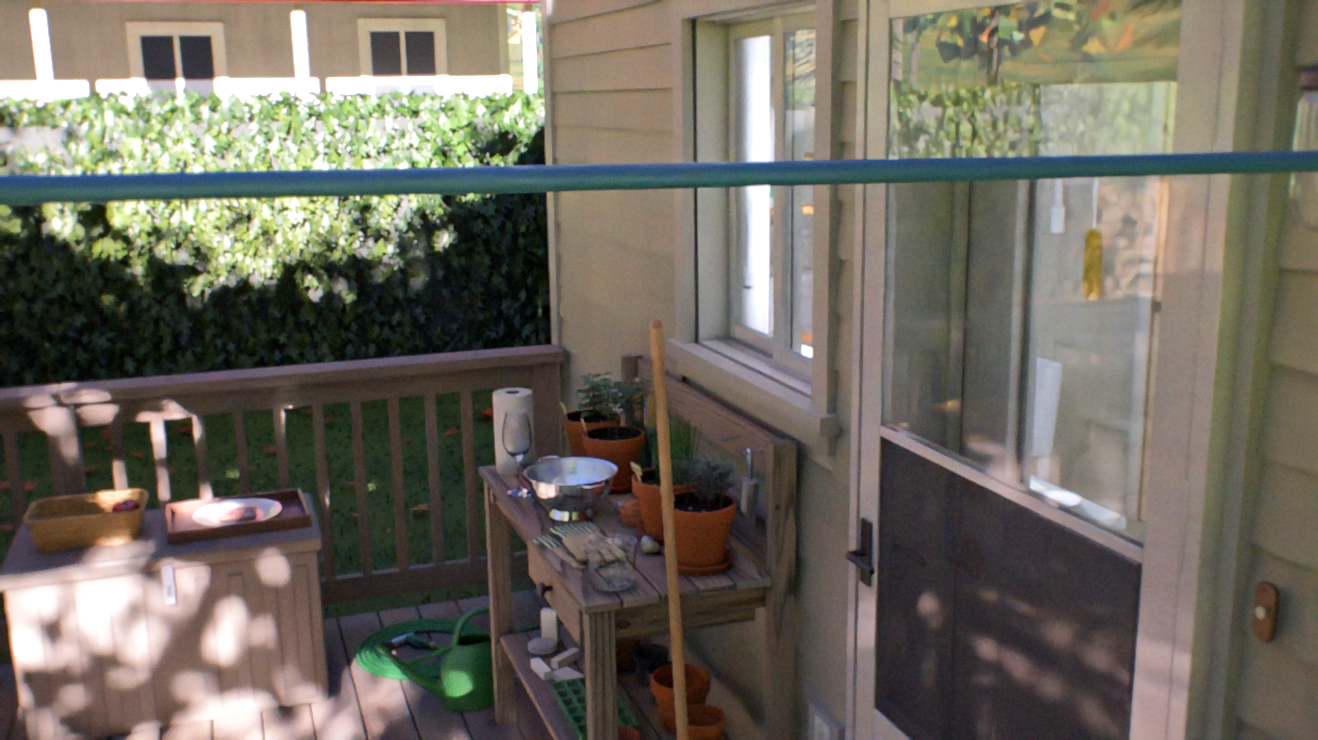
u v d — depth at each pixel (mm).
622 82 3736
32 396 4002
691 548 2791
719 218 3327
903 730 2360
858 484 2434
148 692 3773
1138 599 1705
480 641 3988
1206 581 1589
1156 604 1665
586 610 2651
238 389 4255
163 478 4234
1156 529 1652
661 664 3344
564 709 3171
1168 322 1598
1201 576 1585
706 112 3257
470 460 4574
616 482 3389
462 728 3783
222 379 4184
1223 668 1599
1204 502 1563
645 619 2758
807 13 2734
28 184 182
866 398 2374
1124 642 1740
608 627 2688
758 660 3136
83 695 3713
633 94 3673
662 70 3411
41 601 3627
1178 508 1610
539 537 3041
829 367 2585
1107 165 242
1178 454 1602
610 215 3979
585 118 4133
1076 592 1832
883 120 2226
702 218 3312
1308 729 1502
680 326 3390
